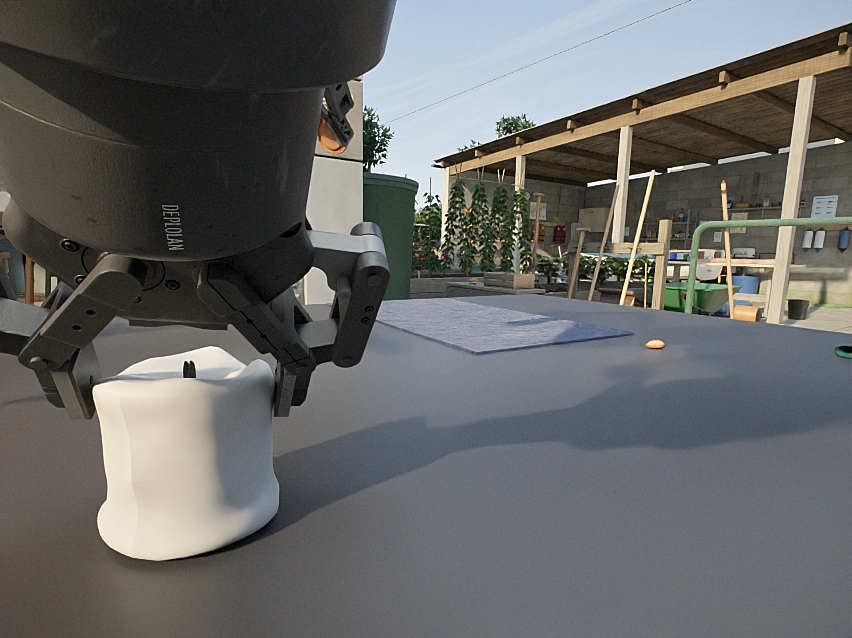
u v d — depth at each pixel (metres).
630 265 3.403
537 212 4.323
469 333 0.698
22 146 0.092
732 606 0.172
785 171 9.153
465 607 0.169
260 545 0.201
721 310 6.545
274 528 0.213
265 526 0.215
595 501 0.243
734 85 5.625
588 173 11.262
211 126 0.093
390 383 0.445
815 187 8.792
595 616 0.166
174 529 0.187
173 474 0.184
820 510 0.239
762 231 9.540
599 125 7.141
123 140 0.089
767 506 0.242
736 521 0.227
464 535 0.211
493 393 0.421
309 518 0.222
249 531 0.201
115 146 0.090
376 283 0.165
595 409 0.385
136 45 0.068
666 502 0.243
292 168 0.117
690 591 0.179
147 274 0.145
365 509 0.230
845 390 0.456
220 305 0.150
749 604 0.173
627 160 6.841
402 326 0.747
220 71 0.075
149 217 0.102
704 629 0.161
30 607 0.164
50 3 0.063
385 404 0.385
